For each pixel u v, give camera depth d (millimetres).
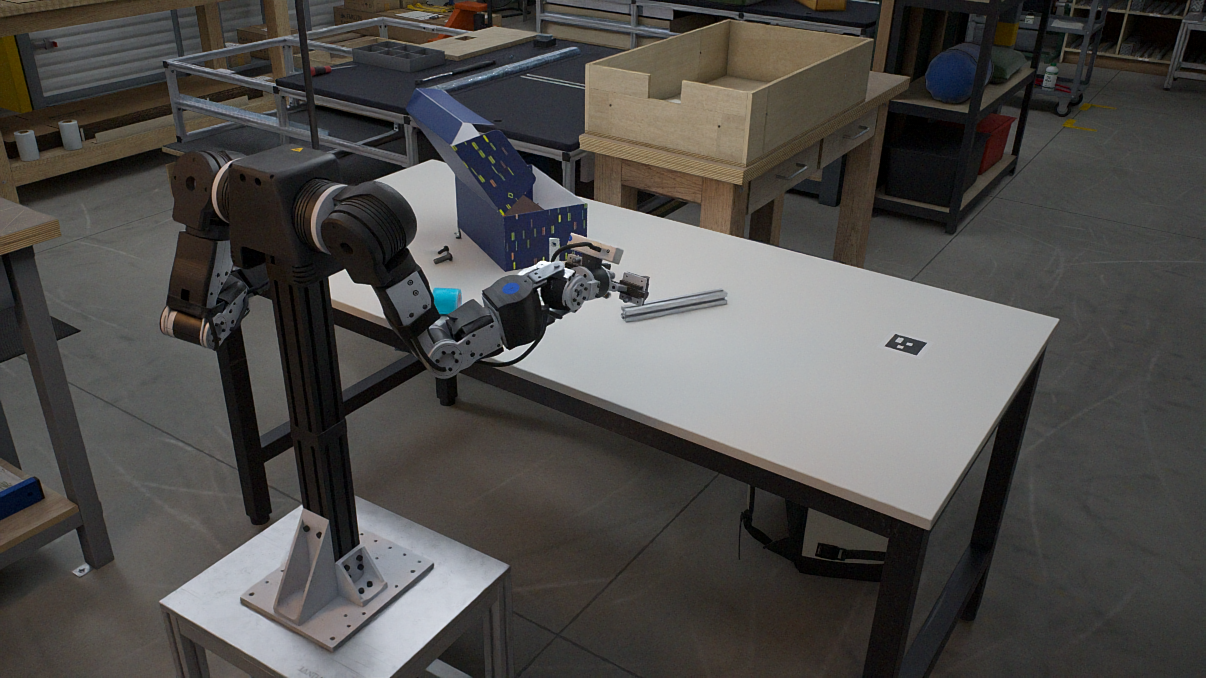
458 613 1714
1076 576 2536
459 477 2859
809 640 2325
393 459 2931
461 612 1719
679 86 3055
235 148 3790
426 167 2819
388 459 2930
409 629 1679
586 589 2462
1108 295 4016
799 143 2721
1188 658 2296
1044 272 4205
